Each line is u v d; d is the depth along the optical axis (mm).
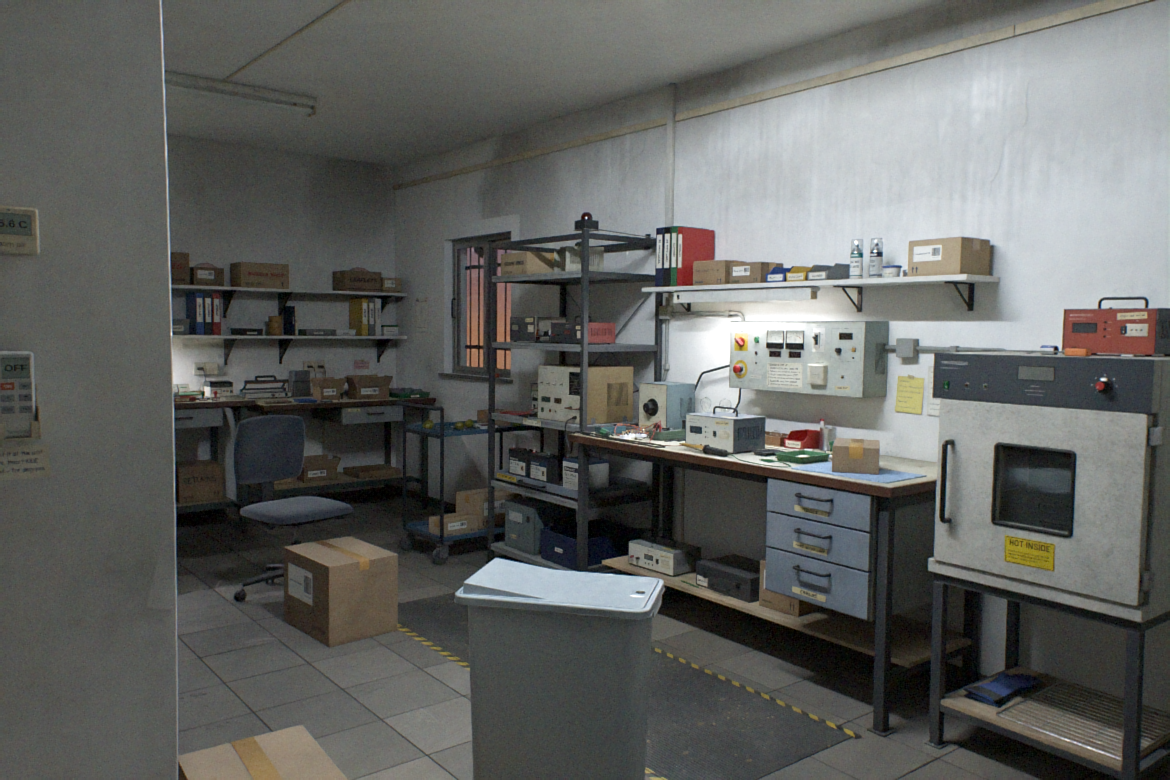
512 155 5984
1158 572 2626
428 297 6983
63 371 1539
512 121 5708
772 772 2900
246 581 4626
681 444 3946
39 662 1548
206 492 6162
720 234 4575
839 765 2958
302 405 6223
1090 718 2970
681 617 4416
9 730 1529
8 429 1475
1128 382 2566
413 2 3642
